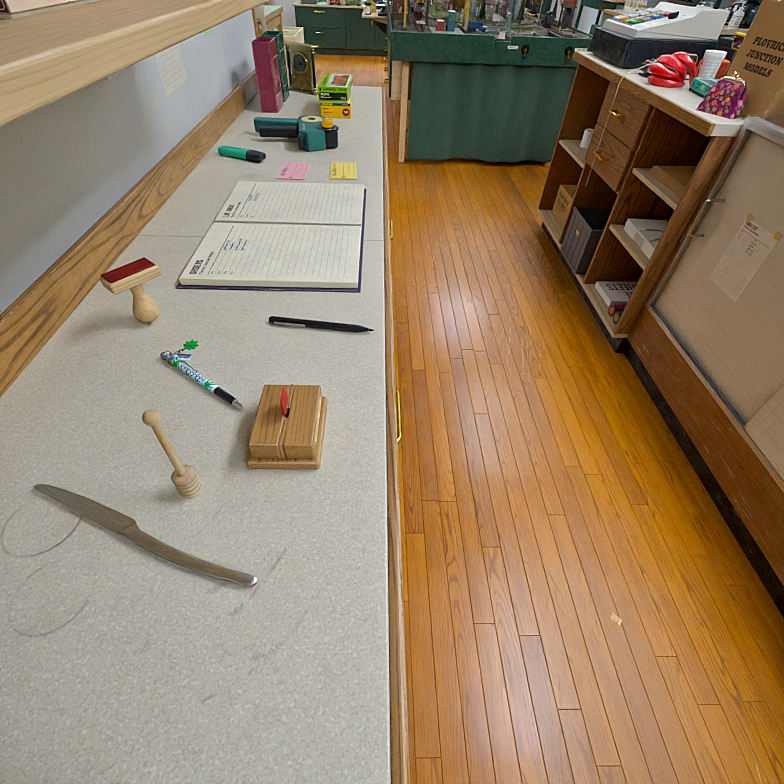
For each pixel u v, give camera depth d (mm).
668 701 1043
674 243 1579
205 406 476
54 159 585
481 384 1792
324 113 1279
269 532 376
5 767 265
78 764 267
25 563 352
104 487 402
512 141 3477
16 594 335
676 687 1064
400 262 2469
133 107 772
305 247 705
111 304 603
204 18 412
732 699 1050
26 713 284
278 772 267
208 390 493
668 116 1639
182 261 689
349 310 610
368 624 327
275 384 503
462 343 1974
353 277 645
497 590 1213
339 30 6895
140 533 364
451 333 2024
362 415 474
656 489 1461
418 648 1107
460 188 3268
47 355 526
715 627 1163
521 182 3391
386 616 332
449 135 3474
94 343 544
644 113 1656
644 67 1772
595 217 2271
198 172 956
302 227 754
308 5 6662
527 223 2877
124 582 343
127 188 757
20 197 530
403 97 3299
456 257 2528
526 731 995
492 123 3384
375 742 279
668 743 987
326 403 471
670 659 1106
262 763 270
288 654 312
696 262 1512
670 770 955
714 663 1103
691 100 1509
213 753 273
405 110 3360
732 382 1353
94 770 266
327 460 431
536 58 3084
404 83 3235
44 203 568
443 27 3124
